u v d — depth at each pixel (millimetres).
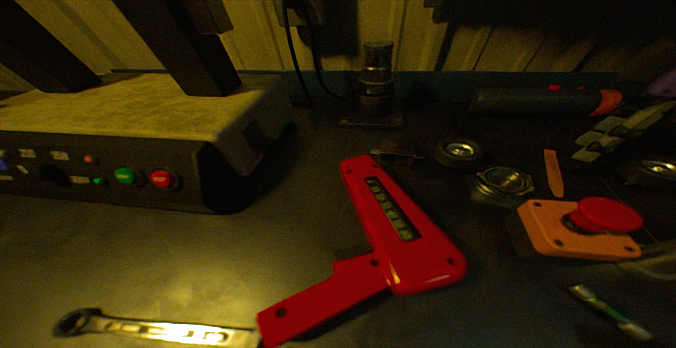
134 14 220
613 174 301
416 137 382
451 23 381
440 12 364
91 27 478
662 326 178
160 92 322
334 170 329
